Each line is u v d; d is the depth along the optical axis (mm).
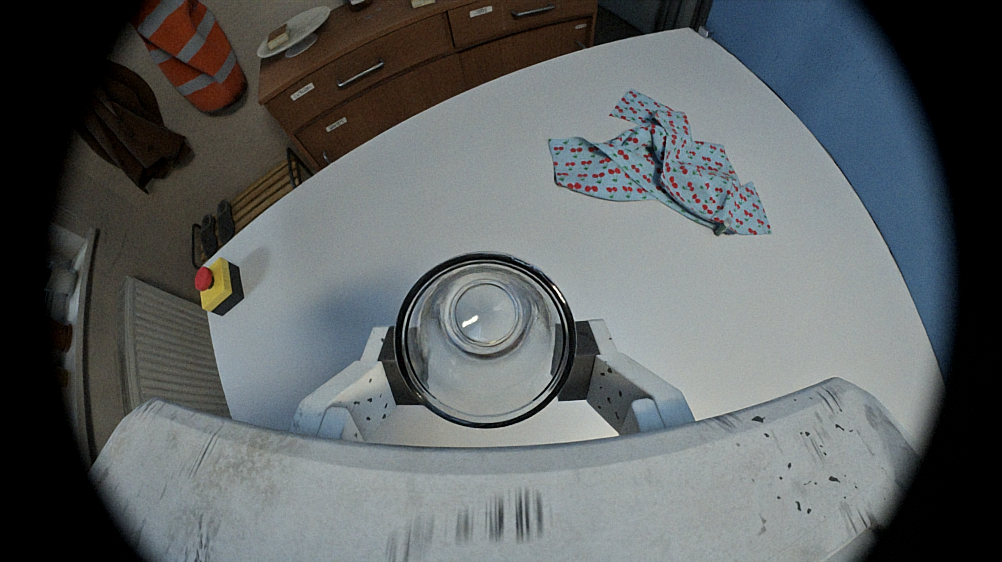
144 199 916
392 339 91
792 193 457
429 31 828
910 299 359
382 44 793
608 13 1992
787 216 444
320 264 475
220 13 594
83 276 513
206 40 570
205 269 405
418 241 472
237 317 460
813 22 327
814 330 382
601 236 455
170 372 789
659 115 485
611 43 594
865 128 353
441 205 487
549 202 476
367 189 509
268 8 705
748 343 391
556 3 896
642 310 420
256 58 850
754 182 468
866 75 286
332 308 452
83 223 557
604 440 54
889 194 357
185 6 438
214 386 1011
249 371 430
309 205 512
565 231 461
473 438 387
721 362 388
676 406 66
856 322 372
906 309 355
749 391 371
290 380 422
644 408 67
